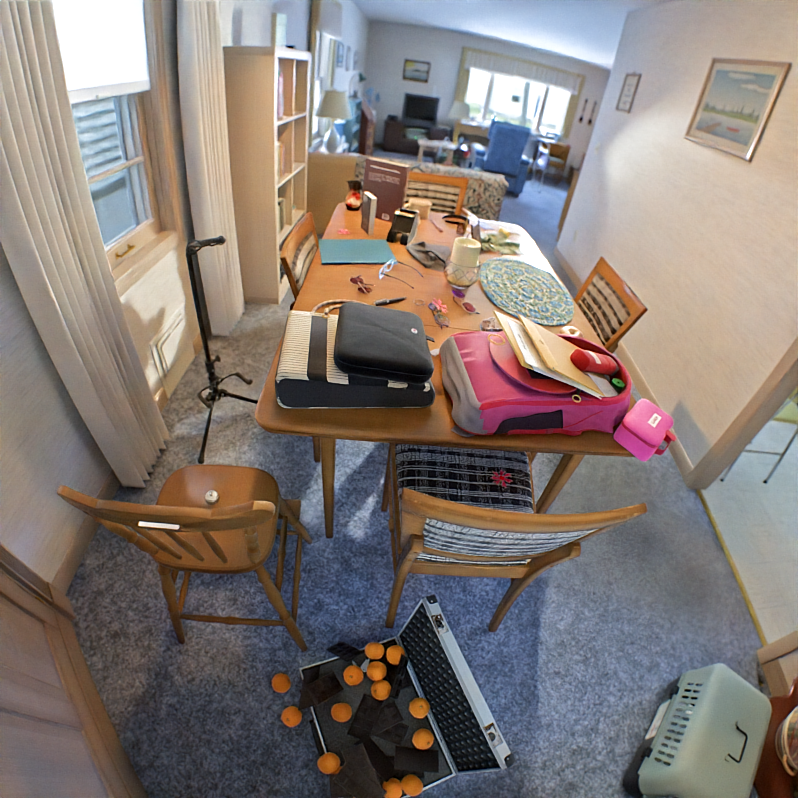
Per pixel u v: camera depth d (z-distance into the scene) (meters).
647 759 0.899
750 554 1.622
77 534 1.218
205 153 1.608
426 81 6.717
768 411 1.509
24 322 0.922
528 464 1.314
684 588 1.474
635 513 0.699
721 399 1.750
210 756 0.892
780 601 1.433
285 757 0.932
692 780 0.744
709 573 1.535
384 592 1.368
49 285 0.861
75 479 1.216
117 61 1.037
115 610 1.135
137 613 1.148
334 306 1.269
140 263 1.462
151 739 0.885
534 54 6.266
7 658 0.607
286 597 1.300
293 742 0.968
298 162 2.659
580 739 1.042
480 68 6.461
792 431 2.439
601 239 3.113
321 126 4.362
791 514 1.837
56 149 0.797
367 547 1.490
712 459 1.756
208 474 1.023
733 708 0.882
